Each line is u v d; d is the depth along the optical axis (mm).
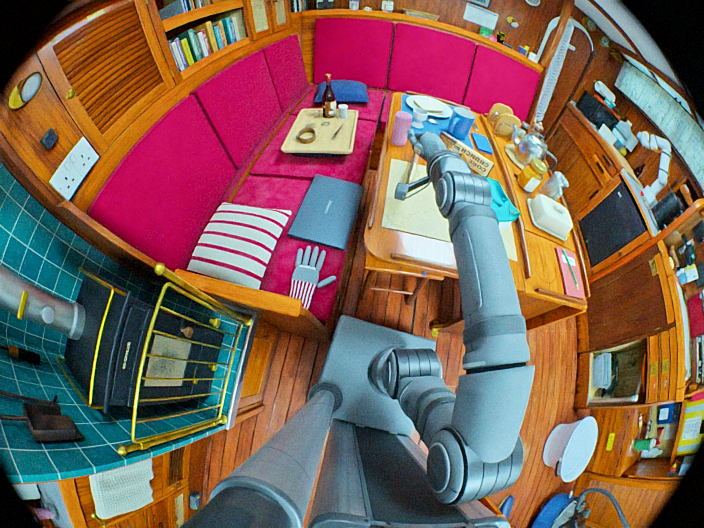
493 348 154
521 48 692
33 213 155
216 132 719
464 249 212
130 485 258
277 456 115
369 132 1066
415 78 1172
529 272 420
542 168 454
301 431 180
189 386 467
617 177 673
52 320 160
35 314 120
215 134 729
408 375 373
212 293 526
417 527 122
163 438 286
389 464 293
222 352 653
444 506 161
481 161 515
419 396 288
